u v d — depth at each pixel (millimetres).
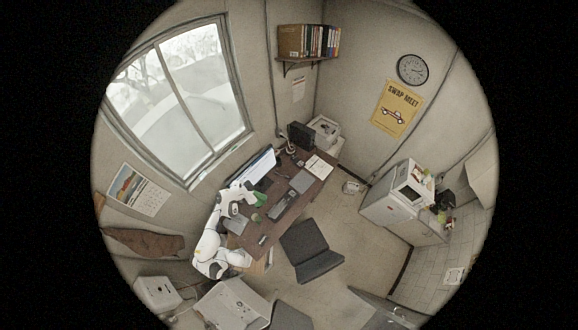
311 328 669
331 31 576
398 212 1131
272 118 1164
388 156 1386
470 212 477
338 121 1590
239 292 682
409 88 702
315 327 819
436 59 317
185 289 576
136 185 354
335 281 1266
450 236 666
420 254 1038
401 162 1282
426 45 299
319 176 1352
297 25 451
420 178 851
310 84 1290
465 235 413
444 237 689
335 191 2023
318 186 1292
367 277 1237
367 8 357
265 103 973
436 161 869
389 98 919
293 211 1156
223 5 205
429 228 828
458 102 368
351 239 1598
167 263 666
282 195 1241
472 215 423
